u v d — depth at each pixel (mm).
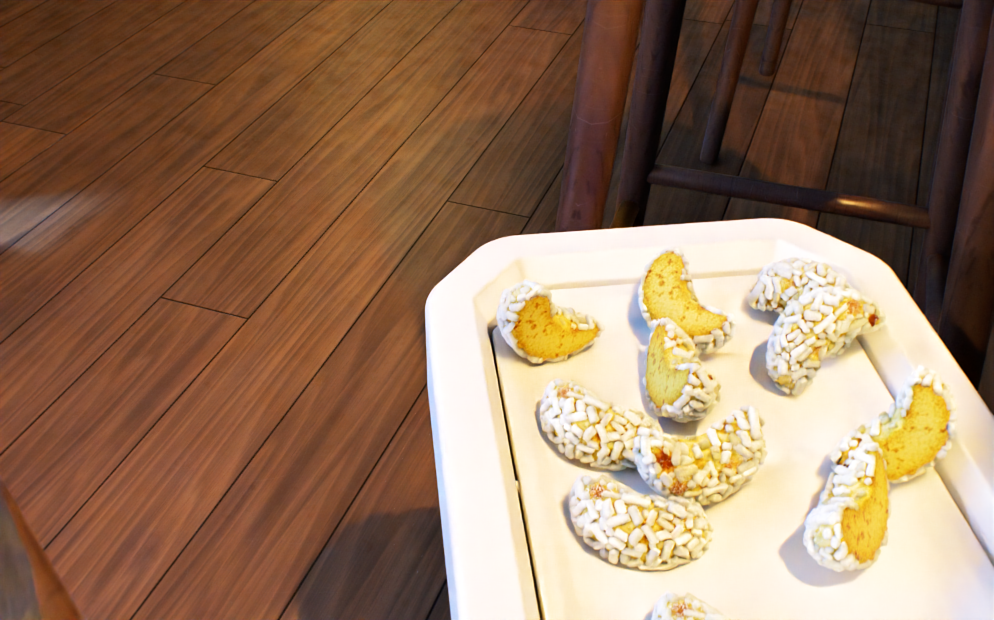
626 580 437
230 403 1156
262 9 1996
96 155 1571
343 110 1684
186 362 1209
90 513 1034
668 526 432
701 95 1730
